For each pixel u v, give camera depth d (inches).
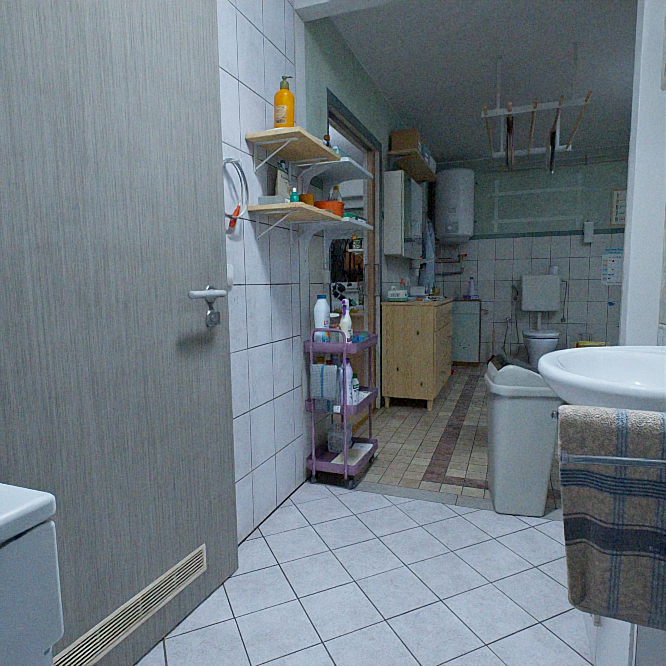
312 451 91.56
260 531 76.24
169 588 54.00
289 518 80.23
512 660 49.63
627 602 25.65
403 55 118.42
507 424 78.17
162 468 52.05
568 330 214.45
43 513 15.13
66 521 41.76
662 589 25.02
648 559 25.22
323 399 88.76
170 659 50.38
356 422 134.64
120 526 47.13
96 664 45.12
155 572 51.63
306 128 91.20
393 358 146.23
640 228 69.64
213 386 59.52
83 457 43.08
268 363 79.41
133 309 47.67
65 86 40.28
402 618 56.04
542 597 59.42
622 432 25.04
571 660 49.53
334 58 104.05
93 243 43.26
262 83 75.04
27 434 38.35
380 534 74.75
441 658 50.02
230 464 63.30
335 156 81.25
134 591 49.04
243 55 69.66
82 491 43.11
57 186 39.94
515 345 223.20
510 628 54.20
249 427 74.13
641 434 24.68
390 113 151.27
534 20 103.25
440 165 226.29
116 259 45.60
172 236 52.21
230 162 65.08
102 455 44.92
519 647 51.38
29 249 37.98
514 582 62.44
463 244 226.53
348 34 108.04
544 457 77.74
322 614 56.91
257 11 73.03
